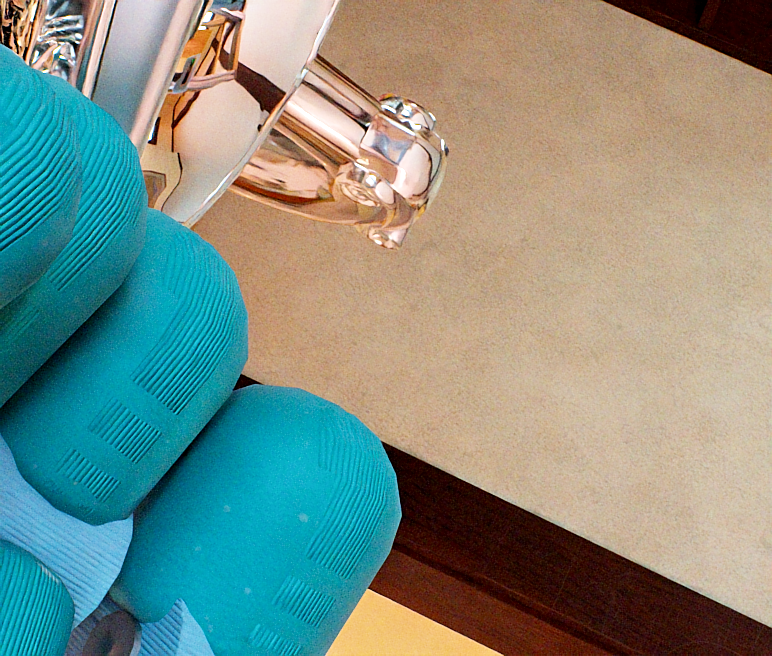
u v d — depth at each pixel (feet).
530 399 8.031
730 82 9.241
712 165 8.921
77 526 0.434
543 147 8.831
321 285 8.206
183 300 0.427
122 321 0.423
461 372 8.058
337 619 0.464
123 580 0.455
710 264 8.584
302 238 8.333
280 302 8.125
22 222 0.317
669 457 7.969
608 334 8.282
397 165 1.009
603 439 7.972
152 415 0.430
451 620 7.756
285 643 0.453
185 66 0.924
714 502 7.877
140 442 0.432
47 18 0.491
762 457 8.037
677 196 8.782
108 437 0.426
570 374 8.133
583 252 8.517
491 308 8.269
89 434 0.425
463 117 8.864
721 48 9.310
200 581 0.446
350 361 8.007
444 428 7.888
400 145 1.010
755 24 9.368
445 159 1.037
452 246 8.429
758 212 8.799
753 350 8.347
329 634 0.465
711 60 9.306
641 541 7.721
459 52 9.092
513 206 8.607
